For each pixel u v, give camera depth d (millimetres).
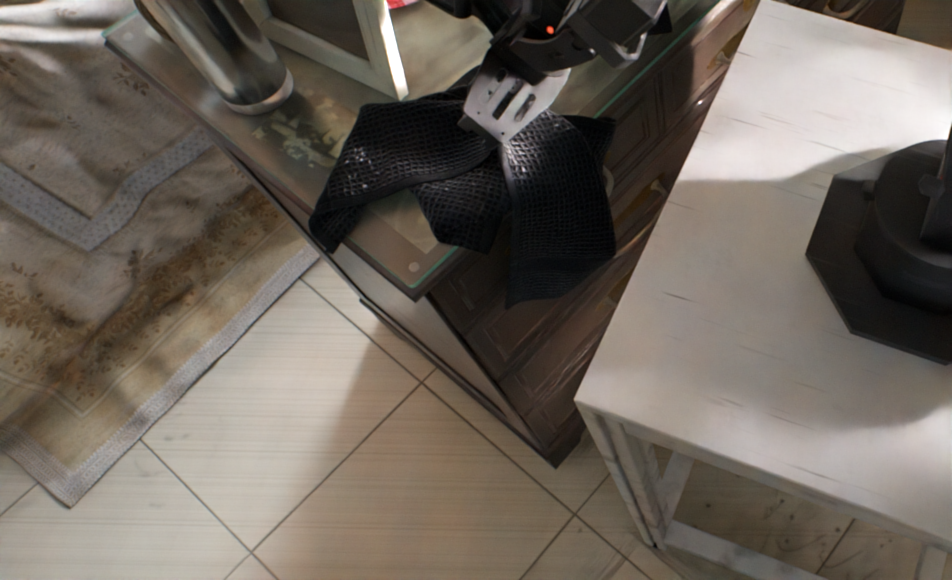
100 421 1460
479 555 1372
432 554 1372
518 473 1434
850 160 742
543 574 1360
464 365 1140
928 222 587
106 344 1524
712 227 709
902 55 798
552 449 1357
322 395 1491
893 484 613
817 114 765
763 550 1381
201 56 725
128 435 1452
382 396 1492
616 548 1380
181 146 1426
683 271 690
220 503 1403
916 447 626
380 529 1388
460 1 593
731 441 626
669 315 672
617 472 854
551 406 1248
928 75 787
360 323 1555
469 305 862
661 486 1028
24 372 1379
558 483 1427
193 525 1387
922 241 611
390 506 1405
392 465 1437
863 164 729
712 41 967
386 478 1426
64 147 1277
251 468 1431
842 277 679
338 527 1389
